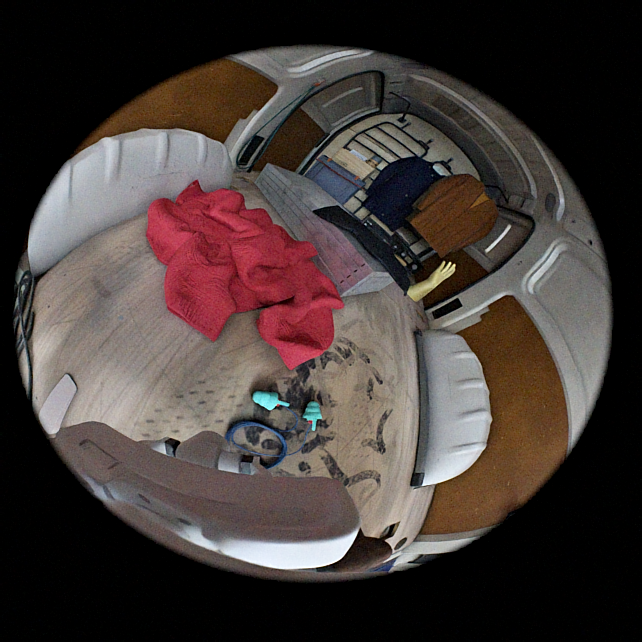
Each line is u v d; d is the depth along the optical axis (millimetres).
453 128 450
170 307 225
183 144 200
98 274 157
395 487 252
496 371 478
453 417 384
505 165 380
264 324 268
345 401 336
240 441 192
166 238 262
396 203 1229
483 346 606
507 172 421
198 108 153
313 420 252
